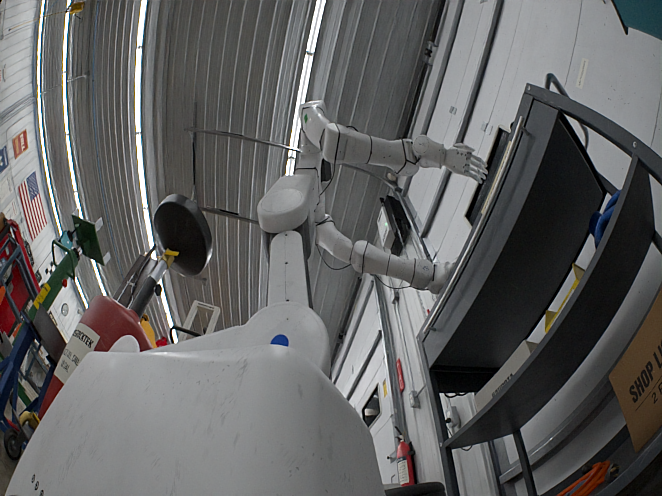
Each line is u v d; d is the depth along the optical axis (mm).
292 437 93
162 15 1838
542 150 380
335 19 2282
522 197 451
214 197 3462
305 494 79
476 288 600
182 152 3023
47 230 2859
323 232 1115
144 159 2967
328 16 2261
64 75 1441
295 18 2250
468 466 1121
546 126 360
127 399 102
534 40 791
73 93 1809
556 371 424
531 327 711
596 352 478
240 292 4539
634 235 197
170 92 2507
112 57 1864
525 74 927
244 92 2707
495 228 548
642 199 152
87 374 122
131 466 69
